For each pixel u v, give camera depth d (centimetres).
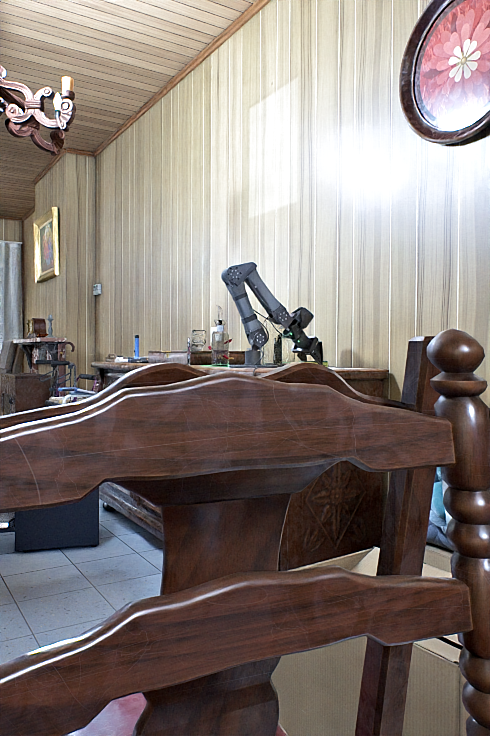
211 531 43.9
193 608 33.6
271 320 235.2
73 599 232.0
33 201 699.1
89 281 529.0
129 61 361.5
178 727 46.5
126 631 31.6
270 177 293.5
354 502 218.8
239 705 48.6
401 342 220.3
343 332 247.7
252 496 44.3
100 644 30.8
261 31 300.1
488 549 40.6
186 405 35.1
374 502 224.3
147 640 32.1
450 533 42.2
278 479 44.8
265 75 297.1
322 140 259.2
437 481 167.3
